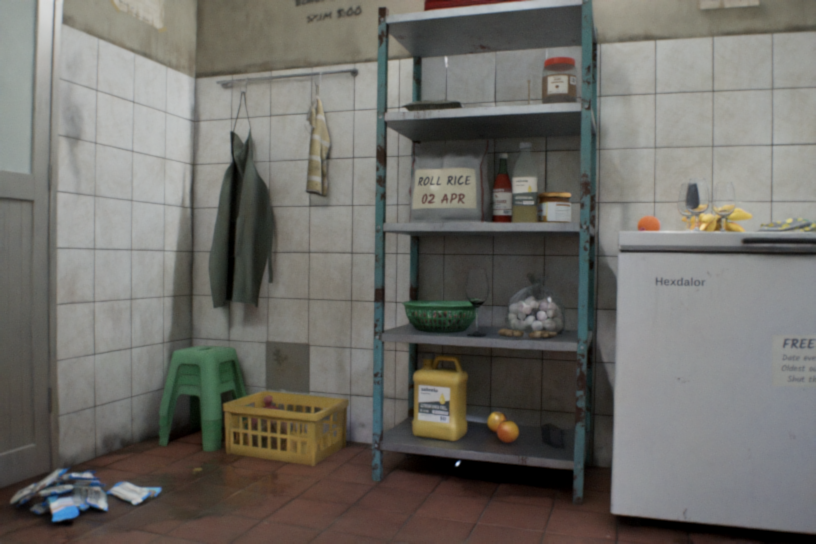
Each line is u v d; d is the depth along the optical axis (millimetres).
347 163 2769
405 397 2706
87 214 2406
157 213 2778
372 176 2734
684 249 1805
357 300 2765
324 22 2790
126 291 2610
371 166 2735
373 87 2727
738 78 2298
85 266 2402
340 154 2777
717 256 1784
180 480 2253
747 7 2282
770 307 1744
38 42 2170
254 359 2923
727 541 1789
